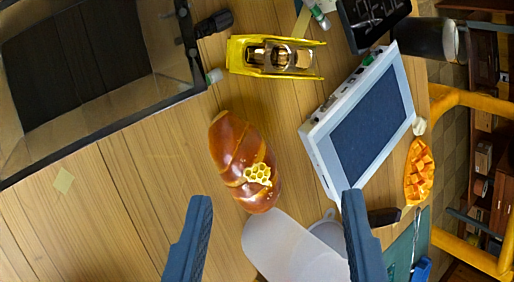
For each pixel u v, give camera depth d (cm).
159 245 39.1
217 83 38.8
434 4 197.9
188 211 18.0
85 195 33.7
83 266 34.8
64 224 32.9
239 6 38.1
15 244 30.0
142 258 38.3
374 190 56.5
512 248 98.9
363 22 43.7
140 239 37.8
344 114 44.1
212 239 42.5
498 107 136.8
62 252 33.2
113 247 36.3
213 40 37.5
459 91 161.5
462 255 126.2
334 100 45.6
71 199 32.9
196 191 40.1
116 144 34.5
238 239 44.5
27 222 30.6
